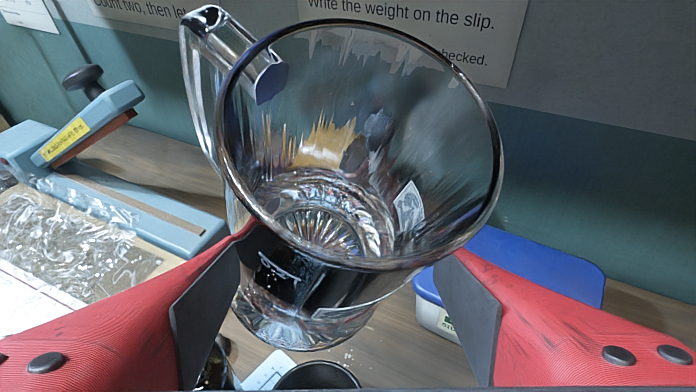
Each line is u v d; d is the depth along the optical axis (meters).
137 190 0.585
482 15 0.384
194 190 0.666
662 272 0.469
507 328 0.080
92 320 0.071
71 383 0.057
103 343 0.065
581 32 0.357
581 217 0.474
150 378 0.072
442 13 0.400
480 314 0.091
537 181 0.472
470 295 0.098
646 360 0.060
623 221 0.452
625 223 0.453
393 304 0.487
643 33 0.336
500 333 0.083
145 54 0.673
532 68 0.395
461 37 0.406
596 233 0.479
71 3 0.681
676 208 0.415
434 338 0.451
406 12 0.417
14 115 1.130
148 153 0.754
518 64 0.399
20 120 1.132
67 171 0.620
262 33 0.527
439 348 0.442
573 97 0.394
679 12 0.317
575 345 0.065
